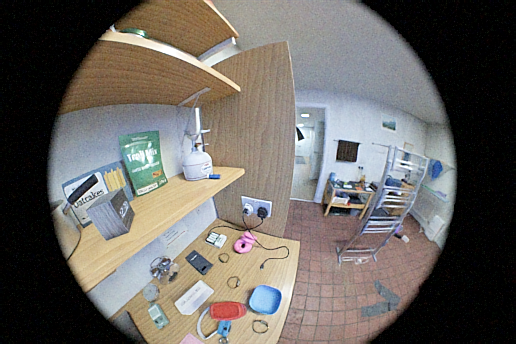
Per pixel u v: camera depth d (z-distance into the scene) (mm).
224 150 437
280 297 189
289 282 254
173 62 93
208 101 349
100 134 83
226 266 336
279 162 359
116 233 65
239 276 295
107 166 101
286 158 344
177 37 117
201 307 153
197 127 438
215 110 386
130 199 163
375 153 1133
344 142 1342
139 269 156
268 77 261
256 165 400
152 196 201
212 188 250
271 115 312
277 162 362
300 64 731
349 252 792
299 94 1448
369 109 933
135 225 102
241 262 358
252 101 317
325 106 1331
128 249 62
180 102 289
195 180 304
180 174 372
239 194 489
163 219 133
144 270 173
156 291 139
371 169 1258
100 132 82
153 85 131
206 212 558
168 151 325
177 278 237
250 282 270
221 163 469
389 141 883
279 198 408
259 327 103
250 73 275
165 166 321
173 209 162
